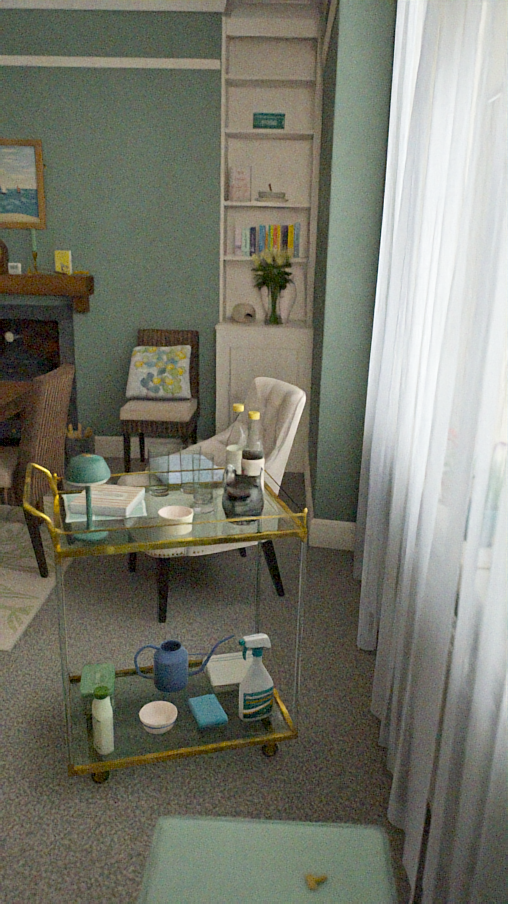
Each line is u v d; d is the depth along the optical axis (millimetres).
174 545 1807
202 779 2038
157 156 4451
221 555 3490
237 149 4690
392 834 1865
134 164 4470
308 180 4726
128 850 1795
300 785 2025
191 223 4556
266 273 4499
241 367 4604
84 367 4852
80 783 2011
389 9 2914
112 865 1751
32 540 3152
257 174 4729
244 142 4676
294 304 4960
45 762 2088
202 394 4871
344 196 3150
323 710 2353
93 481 1733
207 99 4347
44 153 4473
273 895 1175
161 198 4521
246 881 1199
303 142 4662
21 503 3082
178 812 1918
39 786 1996
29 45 4303
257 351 4570
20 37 4292
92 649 2666
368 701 2405
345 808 1947
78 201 4547
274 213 4794
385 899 1178
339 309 3289
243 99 4603
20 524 3789
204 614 2936
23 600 3002
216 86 4324
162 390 4447
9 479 3076
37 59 4303
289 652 2680
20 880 1704
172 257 4621
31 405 2967
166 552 2737
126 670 2360
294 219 4800
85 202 4547
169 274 4653
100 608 2962
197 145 4423
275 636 2786
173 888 1183
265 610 2981
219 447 3271
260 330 4521
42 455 3124
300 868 1228
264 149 4683
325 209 3525
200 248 4598
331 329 3323
